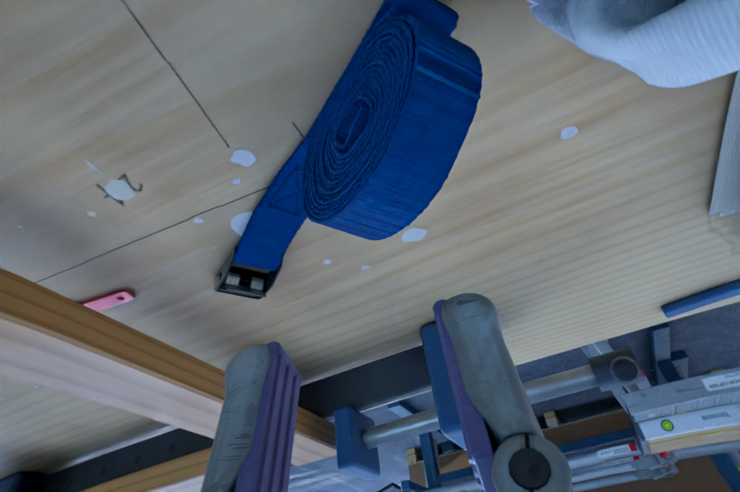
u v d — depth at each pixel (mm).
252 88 194
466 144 231
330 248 279
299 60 187
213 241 262
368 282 312
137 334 247
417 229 275
